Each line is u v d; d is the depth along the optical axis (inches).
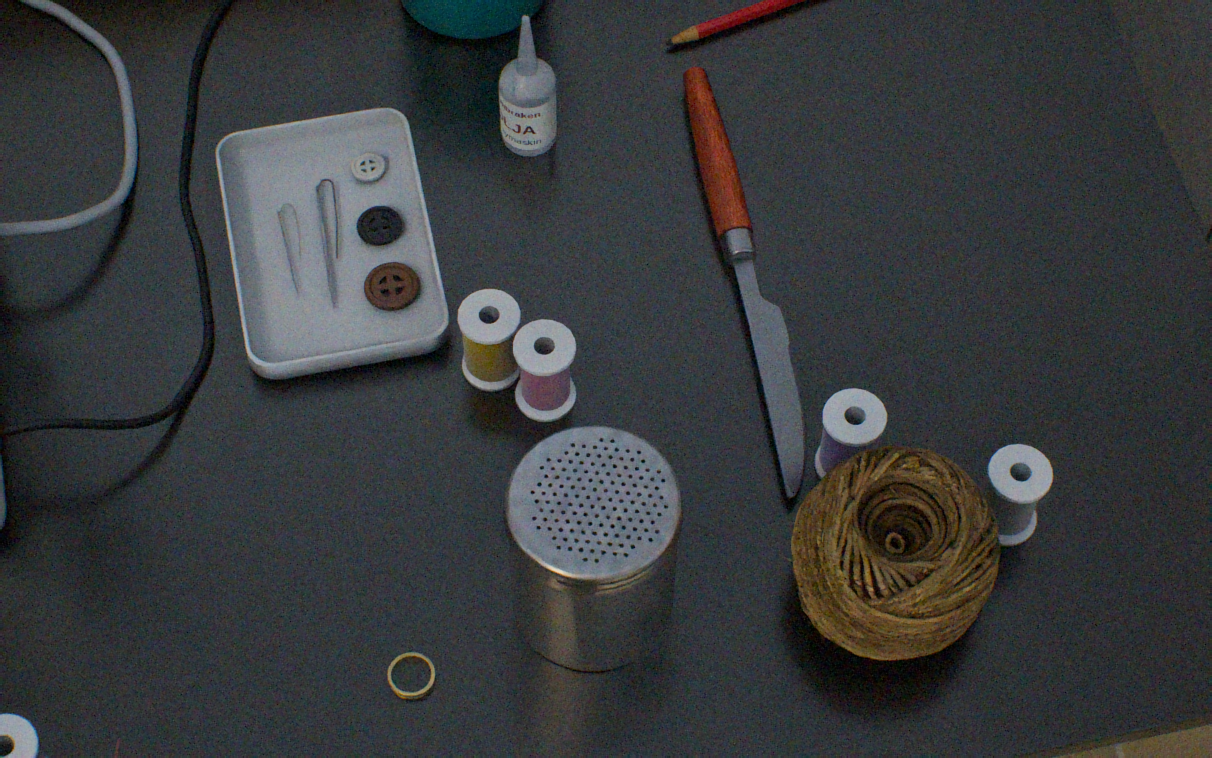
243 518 39.35
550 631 37.05
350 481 39.74
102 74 44.10
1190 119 56.14
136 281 41.74
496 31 44.40
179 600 38.56
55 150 43.18
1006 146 43.54
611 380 40.83
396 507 39.50
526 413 40.33
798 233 42.47
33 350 40.97
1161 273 42.14
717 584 38.86
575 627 36.57
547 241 42.30
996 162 43.34
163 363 40.87
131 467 39.81
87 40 44.51
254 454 39.98
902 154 43.40
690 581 38.88
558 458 35.97
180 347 41.05
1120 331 41.50
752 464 40.02
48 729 37.36
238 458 39.93
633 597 35.93
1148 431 40.46
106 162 43.06
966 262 42.20
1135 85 44.32
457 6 43.61
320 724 37.48
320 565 38.92
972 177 43.16
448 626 38.39
